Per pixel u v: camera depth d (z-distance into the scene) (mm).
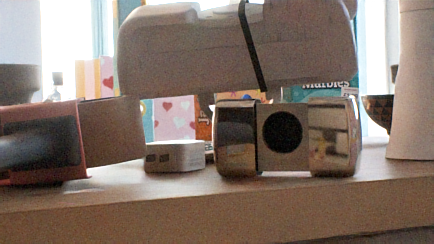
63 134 796
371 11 3708
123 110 843
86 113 826
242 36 900
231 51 902
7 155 724
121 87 919
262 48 899
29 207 668
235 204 735
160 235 703
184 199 713
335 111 838
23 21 4106
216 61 906
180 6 909
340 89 1270
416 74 1025
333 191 782
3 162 717
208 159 1067
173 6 912
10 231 646
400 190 818
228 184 803
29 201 709
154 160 949
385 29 3826
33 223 654
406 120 1032
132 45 904
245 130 871
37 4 3999
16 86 983
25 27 4093
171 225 708
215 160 884
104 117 831
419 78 1022
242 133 872
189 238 715
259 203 746
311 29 893
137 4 3098
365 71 3635
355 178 825
